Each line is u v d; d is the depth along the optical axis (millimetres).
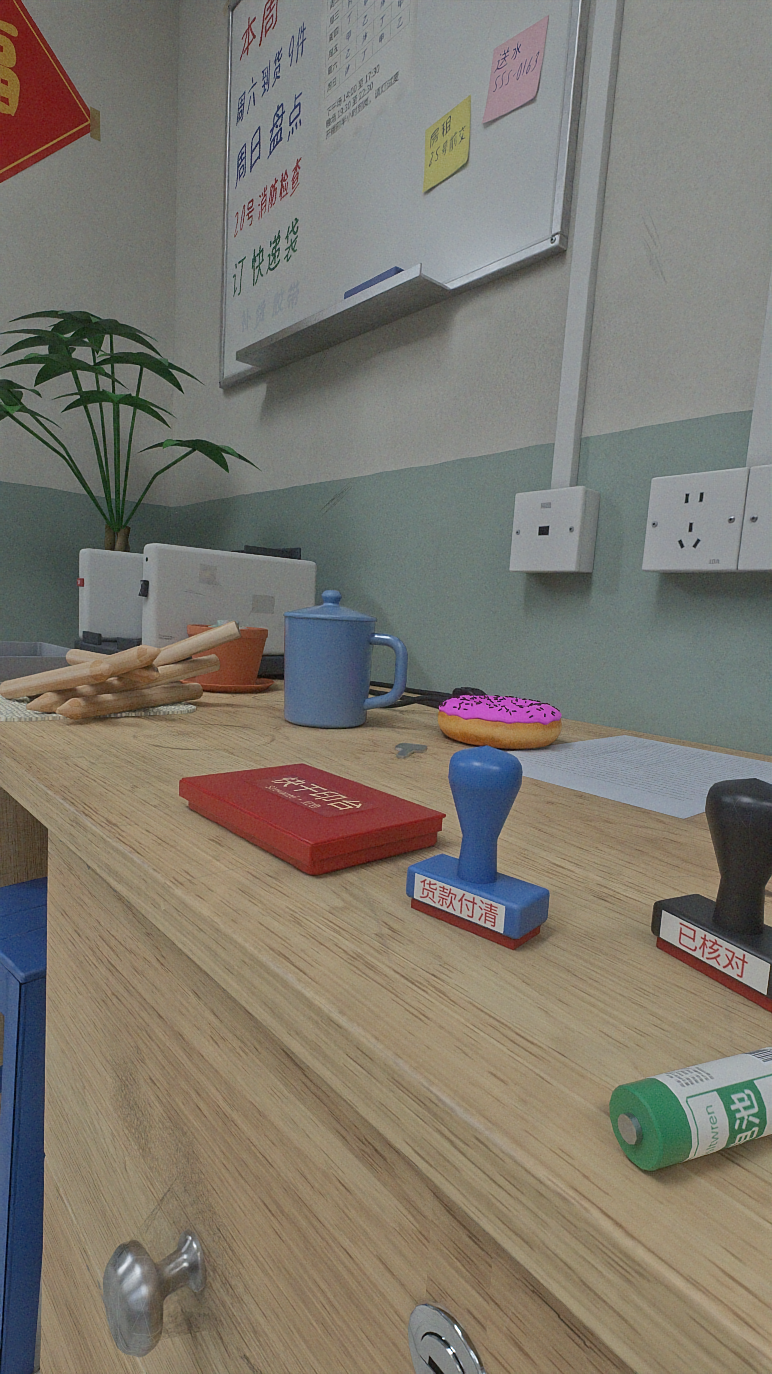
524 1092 155
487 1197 143
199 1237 271
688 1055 172
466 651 867
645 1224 123
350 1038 176
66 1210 400
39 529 1325
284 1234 225
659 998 197
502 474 815
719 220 626
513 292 796
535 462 780
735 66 613
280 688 873
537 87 750
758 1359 104
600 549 723
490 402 826
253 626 928
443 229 857
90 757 445
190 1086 274
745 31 607
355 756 496
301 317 1086
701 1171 136
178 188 1408
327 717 597
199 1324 273
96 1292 364
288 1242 223
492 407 824
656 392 673
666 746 616
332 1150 203
